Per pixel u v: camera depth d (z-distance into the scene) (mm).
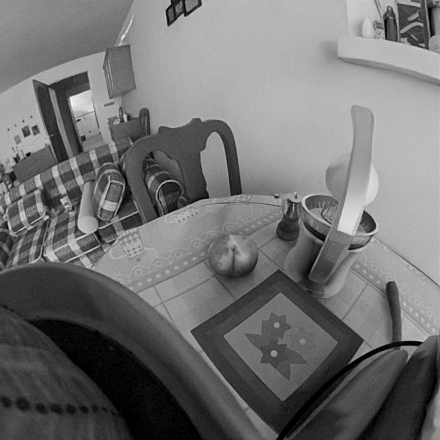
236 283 363
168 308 327
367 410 64
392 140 299
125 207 1202
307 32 308
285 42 379
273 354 176
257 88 573
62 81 2871
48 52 1161
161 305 332
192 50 729
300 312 212
